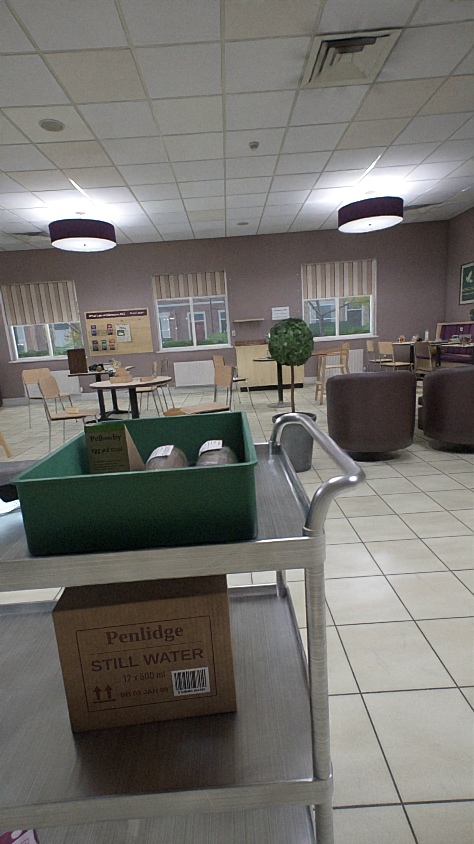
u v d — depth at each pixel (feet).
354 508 8.462
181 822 2.796
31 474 1.806
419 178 18.442
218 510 1.711
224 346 28.249
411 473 10.205
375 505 8.535
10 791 1.958
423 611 5.335
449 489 9.090
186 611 2.115
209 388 28.301
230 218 22.323
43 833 2.804
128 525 1.717
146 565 1.601
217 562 1.605
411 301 27.431
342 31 9.069
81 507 1.697
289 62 9.896
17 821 1.838
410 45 9.672
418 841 3.029
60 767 2.044
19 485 1.674
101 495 1.688
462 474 9.913
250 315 27.411
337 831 3.112
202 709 2.240
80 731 2.213
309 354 10.179
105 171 15.238
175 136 12.991
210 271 27.153
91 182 16.170
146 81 10.217
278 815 2.794
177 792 1.827
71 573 1.602
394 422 10.619
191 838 2.707
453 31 9.352
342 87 11.073
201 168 15.538
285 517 1.944
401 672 4.438
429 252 26.822
